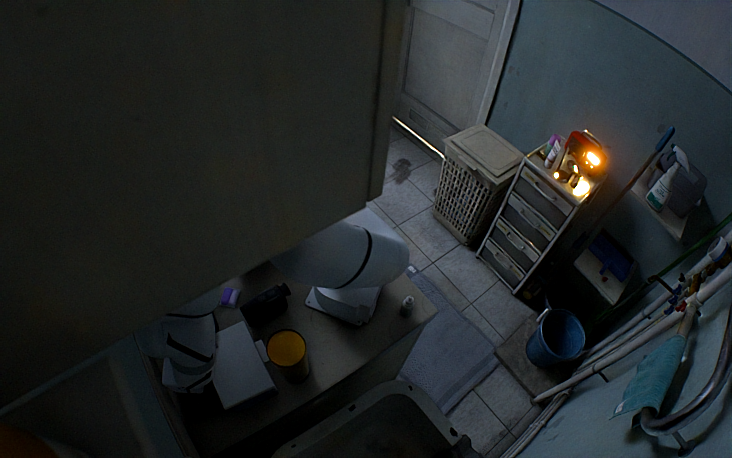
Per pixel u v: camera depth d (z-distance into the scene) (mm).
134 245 163
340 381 655
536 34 1296
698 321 632
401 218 2052
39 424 134
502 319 1674
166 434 490
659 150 914
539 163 1315
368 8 152
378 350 692
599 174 1310
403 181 2238
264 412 603
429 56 2051
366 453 768
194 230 185
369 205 2104
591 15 1022
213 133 152
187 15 106
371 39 167
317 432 654
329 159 215
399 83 2408
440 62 2003
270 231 228
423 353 1560
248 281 776
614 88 1110
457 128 2177
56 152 104
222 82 137
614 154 1253
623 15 904
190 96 132
